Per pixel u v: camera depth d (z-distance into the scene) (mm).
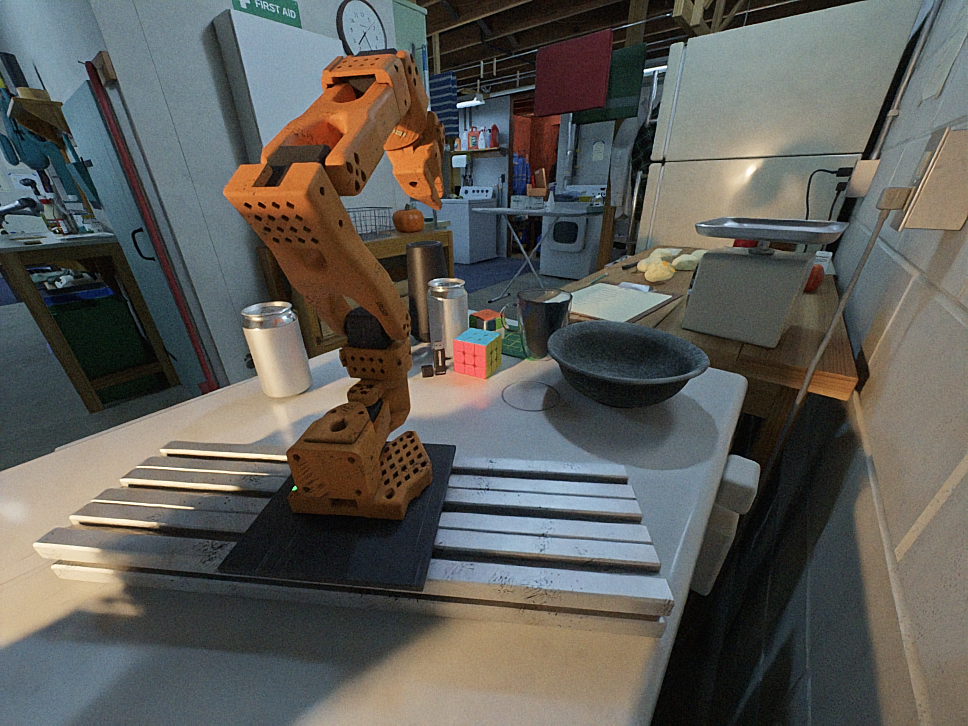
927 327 436
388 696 212
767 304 621
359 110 225
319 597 253
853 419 577
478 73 4035
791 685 466
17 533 317
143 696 214
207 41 1282
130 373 2133
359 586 242
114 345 2090
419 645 235
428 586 234
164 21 1190
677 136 1541
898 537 346
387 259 2120
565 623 238
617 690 213
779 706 483
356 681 218
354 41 1631
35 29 1575
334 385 543
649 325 747
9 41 2035
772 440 672
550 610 237
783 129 1338
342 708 207
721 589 1114
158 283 1678
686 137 1523
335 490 245
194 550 253
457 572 236
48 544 260
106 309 2018
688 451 399
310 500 265
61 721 204
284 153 202
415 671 222
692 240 1640
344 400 505
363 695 212
